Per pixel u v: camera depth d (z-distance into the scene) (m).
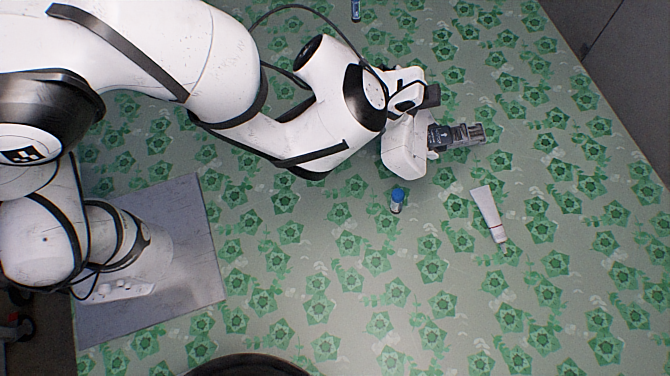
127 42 0.395
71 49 0.399
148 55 0.412
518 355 0.881
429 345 0.897
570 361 0.871
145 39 0.405
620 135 1.046
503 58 1.147
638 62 1.412
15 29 0.390
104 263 0.802
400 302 0.933
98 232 0.728
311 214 1.018
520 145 1.052
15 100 0.368
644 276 0.923
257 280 0.968
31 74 0.376
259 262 0.983
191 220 1.021
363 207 1.017
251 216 1.025
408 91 0.704
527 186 1.012
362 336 0.912
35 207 0.632
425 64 1.155
